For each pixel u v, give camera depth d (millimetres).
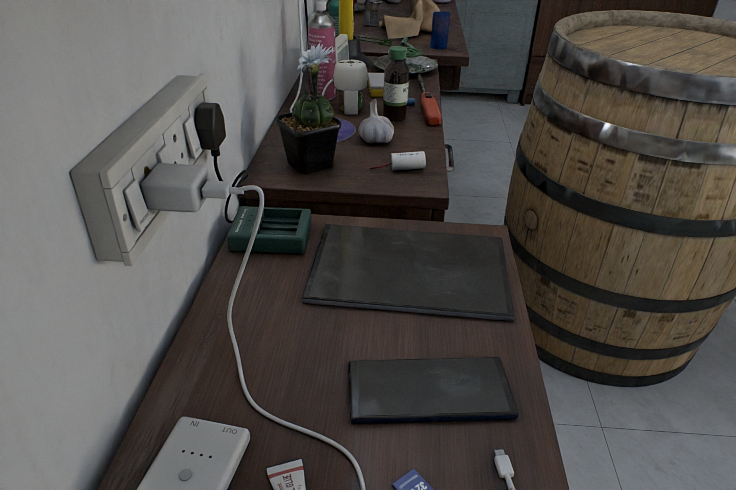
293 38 1199
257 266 710
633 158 1220
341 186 846
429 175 884
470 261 716
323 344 600
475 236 764
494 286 675
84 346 452
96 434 479
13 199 358
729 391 1588
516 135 3034
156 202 470
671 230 1254
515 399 546
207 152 621
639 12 1571
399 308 642
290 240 720
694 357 1695
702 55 1337
